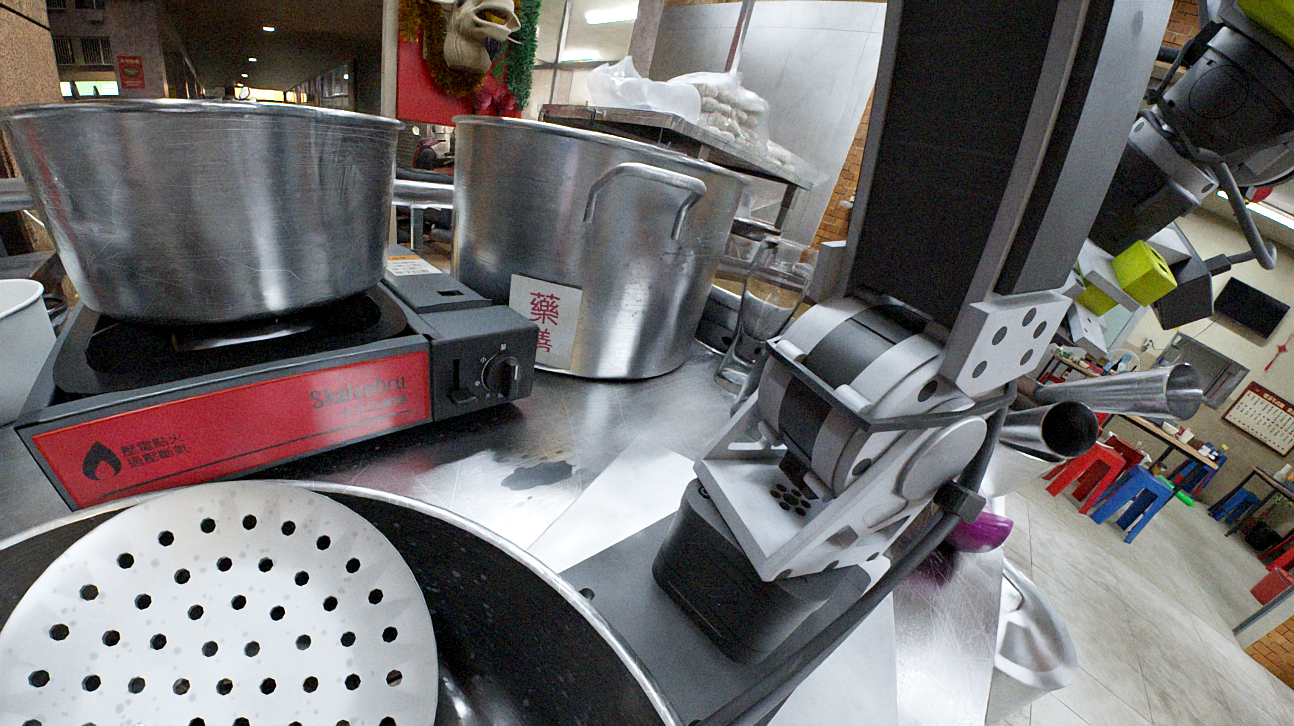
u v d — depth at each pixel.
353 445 0.301
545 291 0.398
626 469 0.331
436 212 3.272
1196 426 3.304
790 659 0.144
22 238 0.898
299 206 0.199
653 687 0.107
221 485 0.125
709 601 0.204
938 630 0.259
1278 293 2.400
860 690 0.206
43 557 0.097
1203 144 0.114
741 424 0.202
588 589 0.223
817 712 0.192
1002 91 0.079
